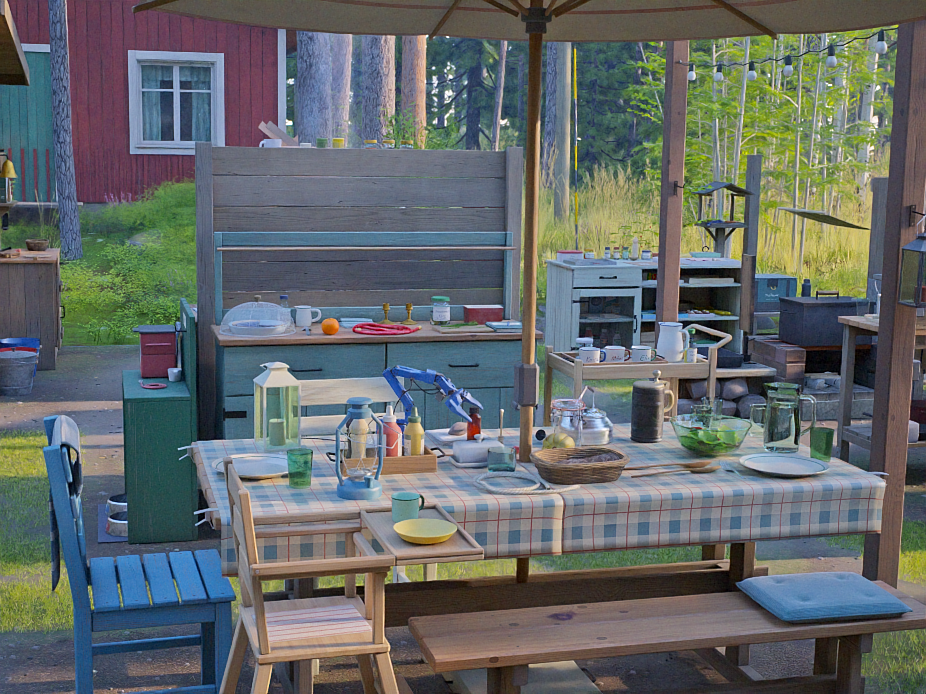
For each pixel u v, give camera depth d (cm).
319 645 297.7
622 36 472.0
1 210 937.8
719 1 436.5
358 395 451.8
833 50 548.4
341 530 324.8
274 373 398.9
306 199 598.3
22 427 768.5
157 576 373.1
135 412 542.6
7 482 639.3
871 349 844.1
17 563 519.9
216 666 361.4
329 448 405.3
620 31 467.6
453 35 491.8
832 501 374.5
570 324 972.2
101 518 585.3
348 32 464.9
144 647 394.3
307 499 346.6
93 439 740.8
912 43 472.4
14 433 748.9
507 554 350.8
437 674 421.8
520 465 388.6
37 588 495.3
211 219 584.1
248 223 593.1
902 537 580.0
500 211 623.1
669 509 361.2
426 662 429.9
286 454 396.7
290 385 398.2
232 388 548.1
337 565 290.0
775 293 1025.5
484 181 618.8
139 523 550.0
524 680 324.9
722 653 419.6
